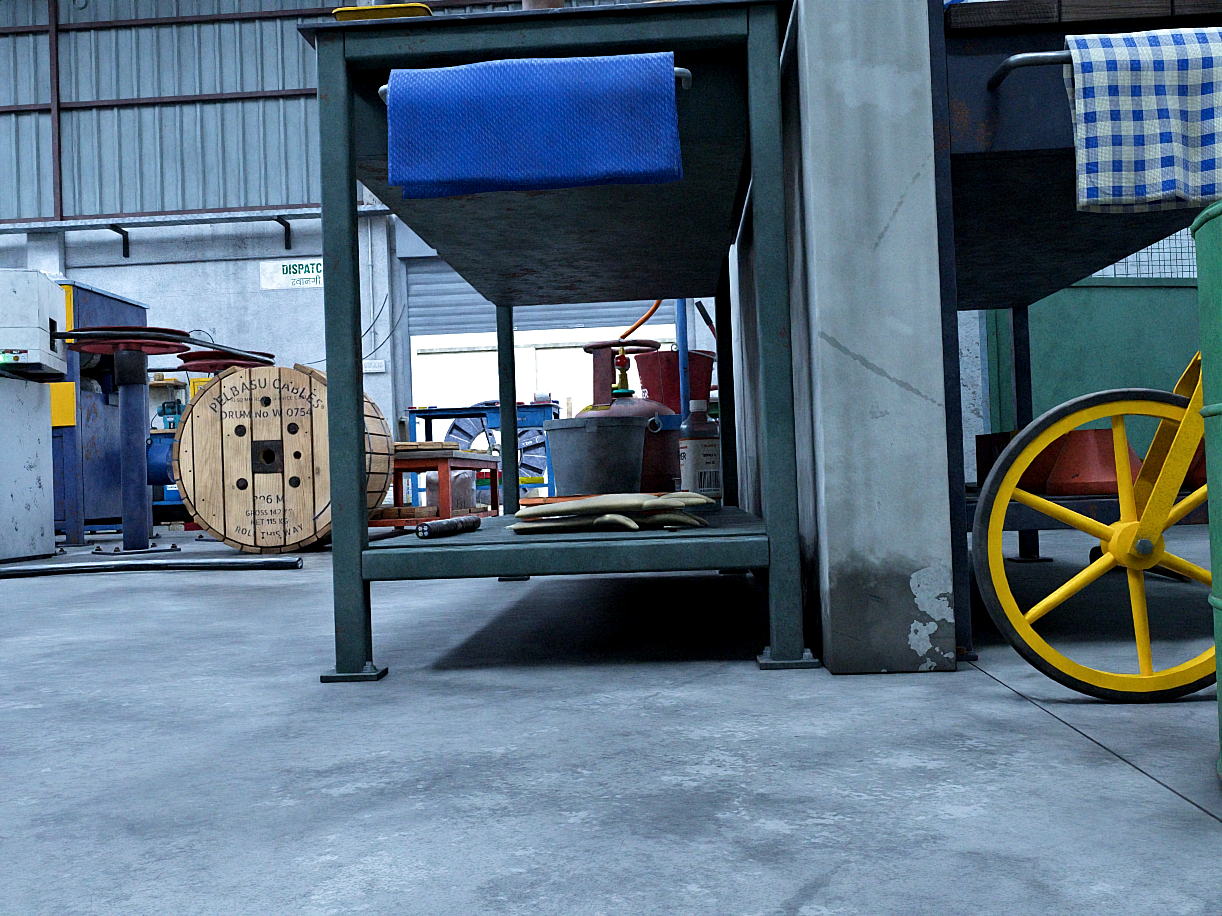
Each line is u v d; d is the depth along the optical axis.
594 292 2.701
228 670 1.585
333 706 1.289
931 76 1.472
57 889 0.714
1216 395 0.797
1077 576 1.154
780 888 0.668
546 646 1.701
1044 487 1.713
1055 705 1.147
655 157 1.369
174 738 1.149
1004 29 1.462
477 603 2.367
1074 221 1.908
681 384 3.104
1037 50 1.470
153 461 6.771
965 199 1.723
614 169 1.368
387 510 5.602
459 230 1.996
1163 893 0.638
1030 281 2.512
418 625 2.024
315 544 4.740
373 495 4.914
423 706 1.269
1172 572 2.292
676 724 1.126
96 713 1.301
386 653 1.692
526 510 1.688
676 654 1.576
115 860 0.767
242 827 0.832
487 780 0.939
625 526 1.680
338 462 1.464
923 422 1.365
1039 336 4.296
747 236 2.518
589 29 1.457
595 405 3.170
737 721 1.129
